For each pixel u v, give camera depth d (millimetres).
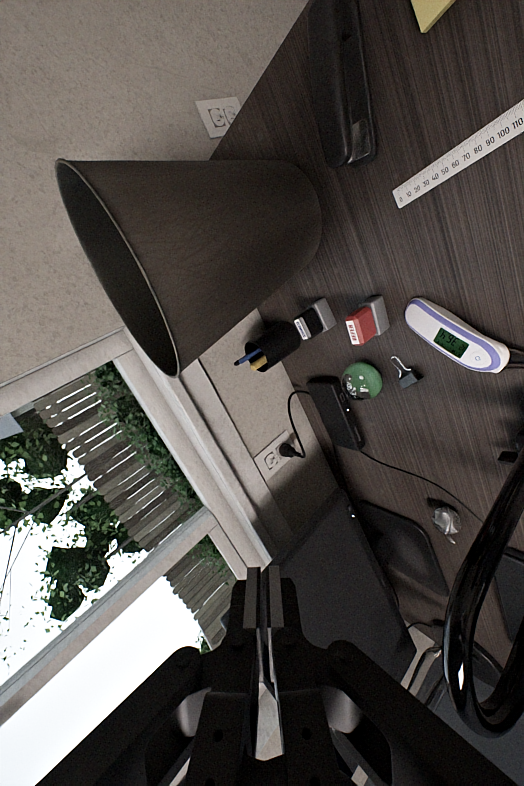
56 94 485
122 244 441
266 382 706
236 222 349
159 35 571
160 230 298
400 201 354
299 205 408
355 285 461
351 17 295
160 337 470
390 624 699
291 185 404
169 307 311
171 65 583
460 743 74
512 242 299
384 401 540
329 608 593
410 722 79
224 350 647
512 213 288
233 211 348
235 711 80
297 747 72
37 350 473
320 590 579
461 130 285
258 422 695
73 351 535
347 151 319
